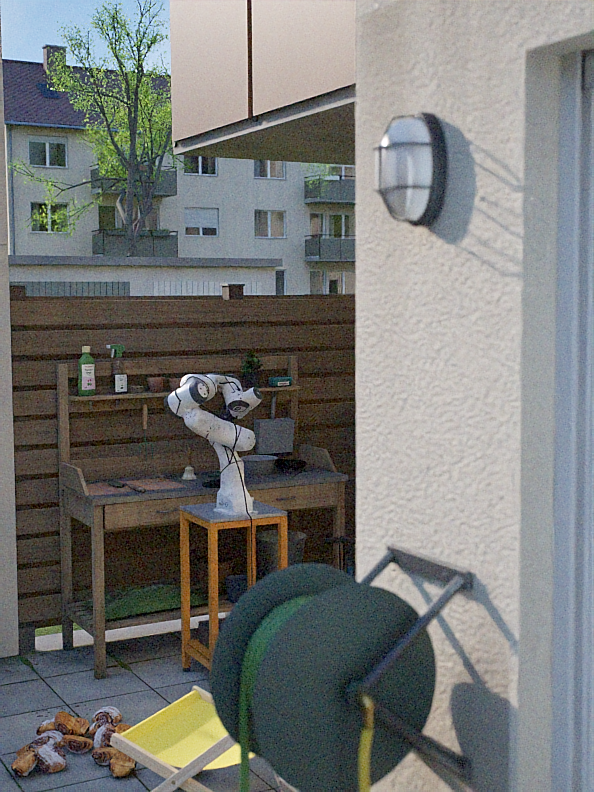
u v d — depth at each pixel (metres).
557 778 1.800
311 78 4.782
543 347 1.744
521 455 1.739
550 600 1.787
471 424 1.841
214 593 5.058
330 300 6.434
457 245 1.853
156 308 5.933
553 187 1.731
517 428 1.740
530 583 1.765
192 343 6.045
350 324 6.640
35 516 5.703
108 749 4.357
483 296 1.799
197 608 5.645
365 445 2.132
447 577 1.896
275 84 5.068
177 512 5.431
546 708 1.799
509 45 1.717
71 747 4.439
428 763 1.997
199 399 4.995
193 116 5.877
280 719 1.743
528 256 1.718
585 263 1.730
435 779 1.981
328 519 6.531
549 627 1.790
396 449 2.040
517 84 1.705
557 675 1.787
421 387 1.961
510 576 1.772
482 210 1.791
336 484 5.848
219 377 5.327
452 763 1.870
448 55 1.852
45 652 5.728
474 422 1.834
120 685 5.231
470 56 1.801
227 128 5.595
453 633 1.913
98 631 5.298
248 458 5.992
